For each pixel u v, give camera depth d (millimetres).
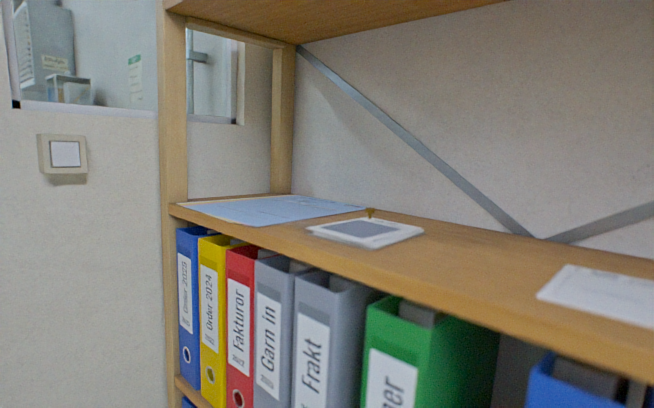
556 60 551
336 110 853
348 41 811
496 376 657
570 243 561
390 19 689
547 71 560
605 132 519
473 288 359
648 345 264
